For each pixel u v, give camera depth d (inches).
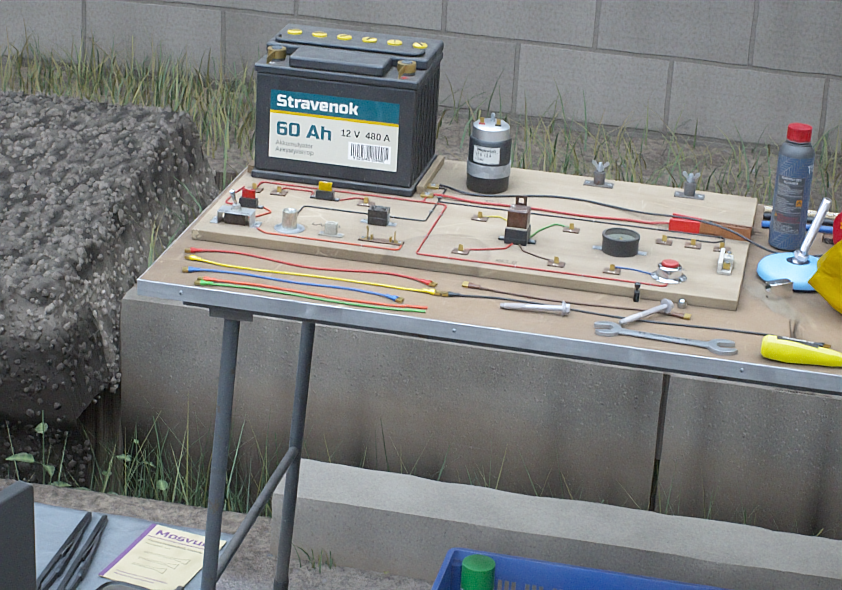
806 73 200.77
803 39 199.61
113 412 165.98
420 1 206.83
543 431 156.20
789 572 129.00
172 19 213.42
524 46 206.14
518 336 99.12
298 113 114.15
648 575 131.22
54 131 177.26
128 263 166.54
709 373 97.62
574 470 156.82
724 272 105.91
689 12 201.16
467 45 207.42
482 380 155.78
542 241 109.05
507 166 115.47
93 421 166.66
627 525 133.50
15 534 67.54
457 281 104.63
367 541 134.89
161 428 163.56
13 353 153.36
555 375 154.29
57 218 163.68
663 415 153.79
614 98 206.04
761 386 151.34
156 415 163.23
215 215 110.02
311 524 135.36
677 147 204.80
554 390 154.76
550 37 205.21
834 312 103.53
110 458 167.39
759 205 118.30
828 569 129.36
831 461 151.87
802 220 110.80
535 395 155.25
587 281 104.10
